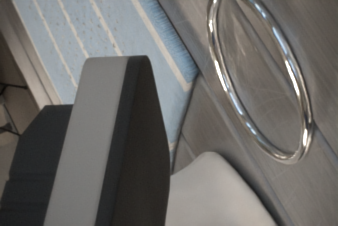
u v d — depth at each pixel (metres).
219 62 0.366
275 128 0.347
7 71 6.259
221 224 0.384
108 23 0.494
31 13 0.681
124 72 0.103
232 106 0.368
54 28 0.630
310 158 0.328
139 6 0.426
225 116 0.396
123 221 0.093
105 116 0.098
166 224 0.382
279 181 0.364
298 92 0.306
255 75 0.344
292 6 0.294
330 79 0.289
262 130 0.360
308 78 0.303
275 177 0.367
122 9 0.454
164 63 0.425
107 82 0.102
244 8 0.329
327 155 0.314
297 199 0.354
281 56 0.306
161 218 0.113
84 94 0.101
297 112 0.323
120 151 0.094
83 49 0.574
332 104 0.295
